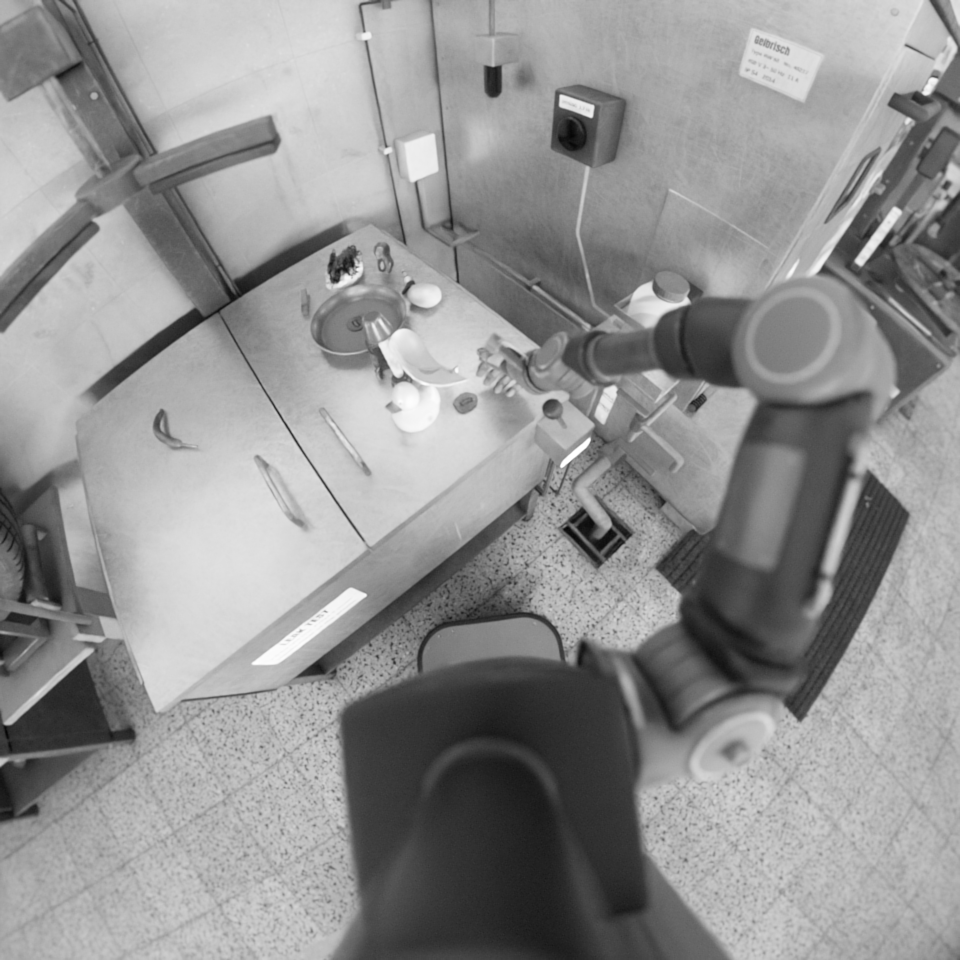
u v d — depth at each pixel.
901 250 1.188
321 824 0.984
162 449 0.696
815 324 0.184
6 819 0.745
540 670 0.204
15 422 0.696
